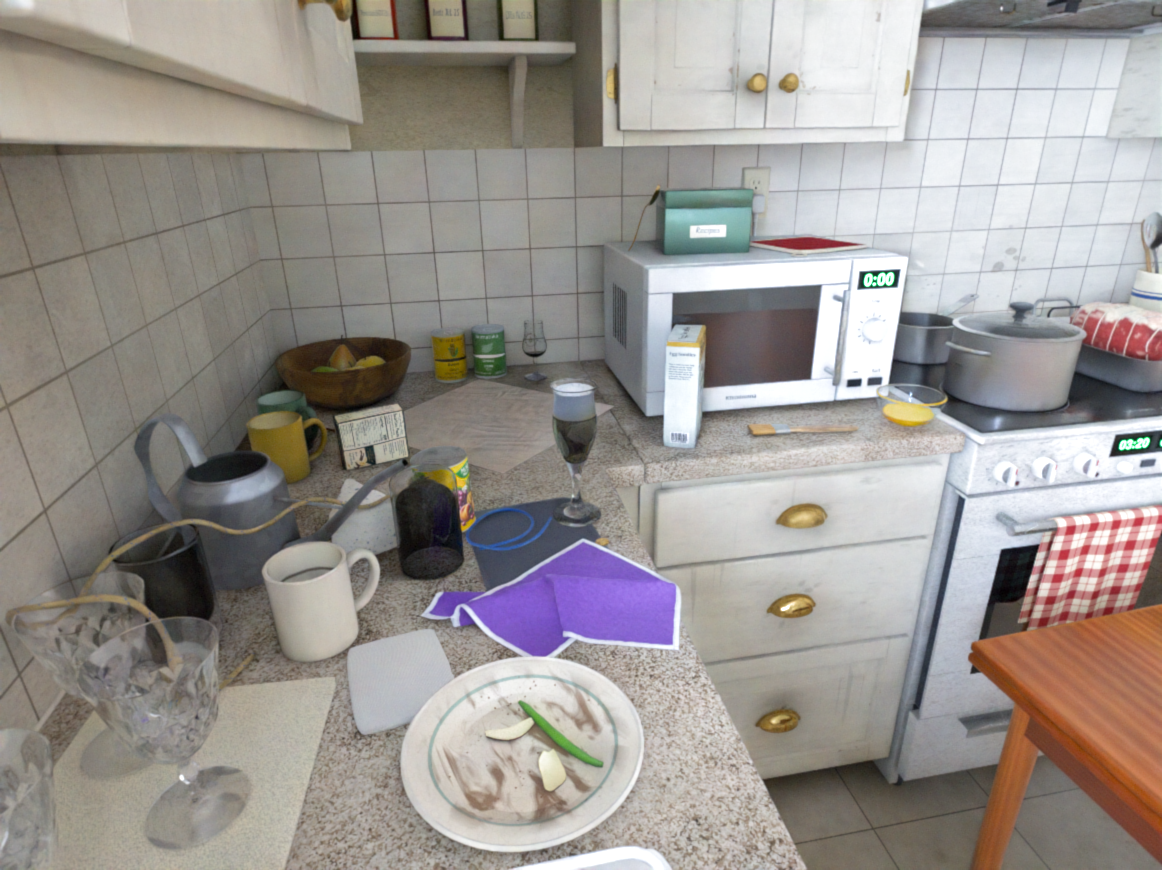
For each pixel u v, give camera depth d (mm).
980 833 1106
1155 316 1471
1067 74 1660
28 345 668
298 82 451
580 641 730
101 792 562
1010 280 1843
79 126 216
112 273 844
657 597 790
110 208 853
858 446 1201
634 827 529
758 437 1234
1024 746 1003
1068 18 1453
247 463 897
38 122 194
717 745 600
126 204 896
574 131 1502
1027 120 1685
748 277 1233
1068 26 1556
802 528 1227
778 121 1262
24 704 617
